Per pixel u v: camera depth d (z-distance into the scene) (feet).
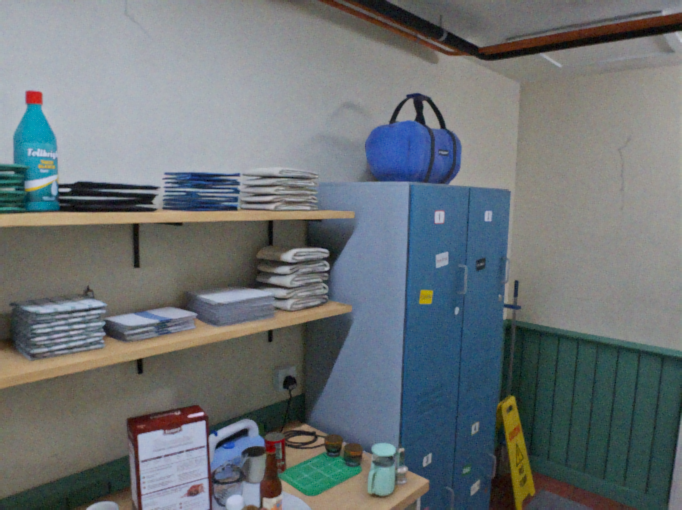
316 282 5.521
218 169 5.349
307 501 4.778
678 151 8.665
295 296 5.328
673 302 8.892
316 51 6.206
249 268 5.784
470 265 6.233
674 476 8.961
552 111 10.112
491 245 6.605
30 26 3.908
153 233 4.880
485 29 7.241
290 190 5.177
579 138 9.798
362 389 5.828
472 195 6.099
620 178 9.349
